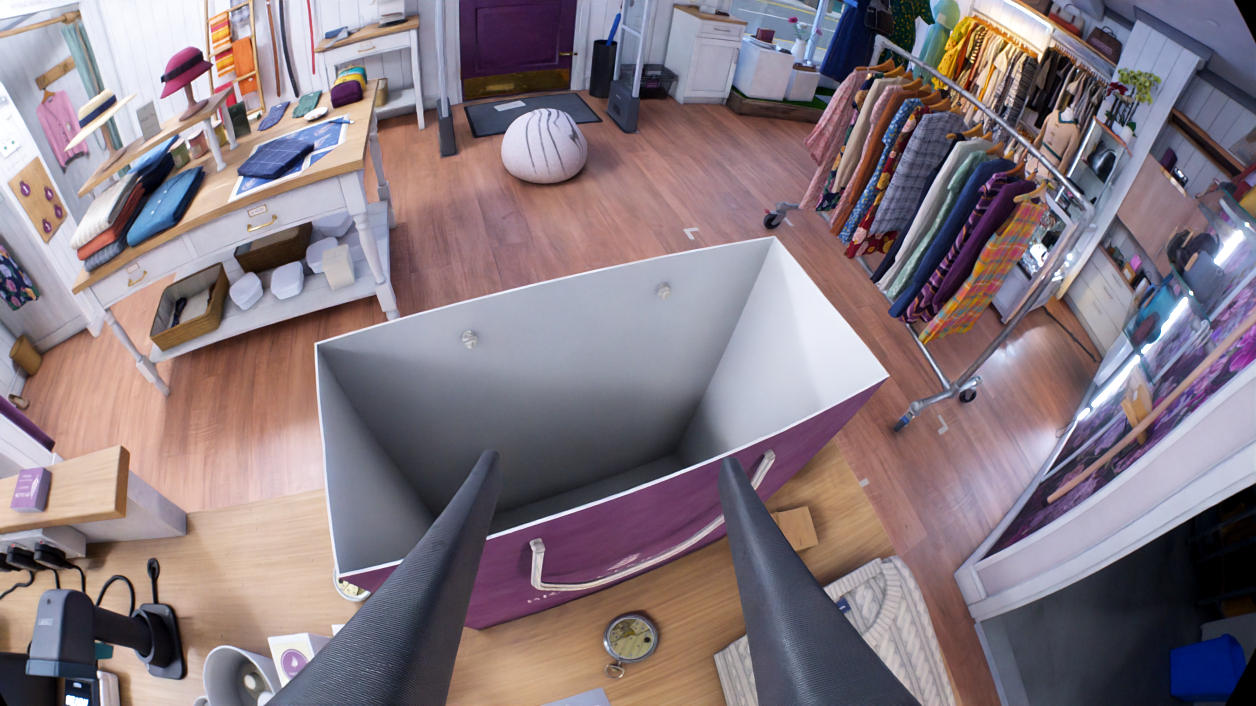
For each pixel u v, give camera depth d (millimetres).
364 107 1308
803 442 227
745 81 3272
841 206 1893
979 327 2136
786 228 2392
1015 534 1087
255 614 308
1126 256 1925
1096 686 687
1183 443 369
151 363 1183
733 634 379
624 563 299
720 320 316
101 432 1067
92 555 237
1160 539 1133
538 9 2666
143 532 288
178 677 206
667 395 374
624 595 399
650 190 2451
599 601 393
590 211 2270
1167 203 1173
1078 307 2450
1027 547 926
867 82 1503
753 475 234
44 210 748
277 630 306
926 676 294
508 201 2266
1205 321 380
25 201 589
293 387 1468
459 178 2375
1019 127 2752
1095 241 2049
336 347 191
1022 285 1990
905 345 1949
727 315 315
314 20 1989
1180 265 600
